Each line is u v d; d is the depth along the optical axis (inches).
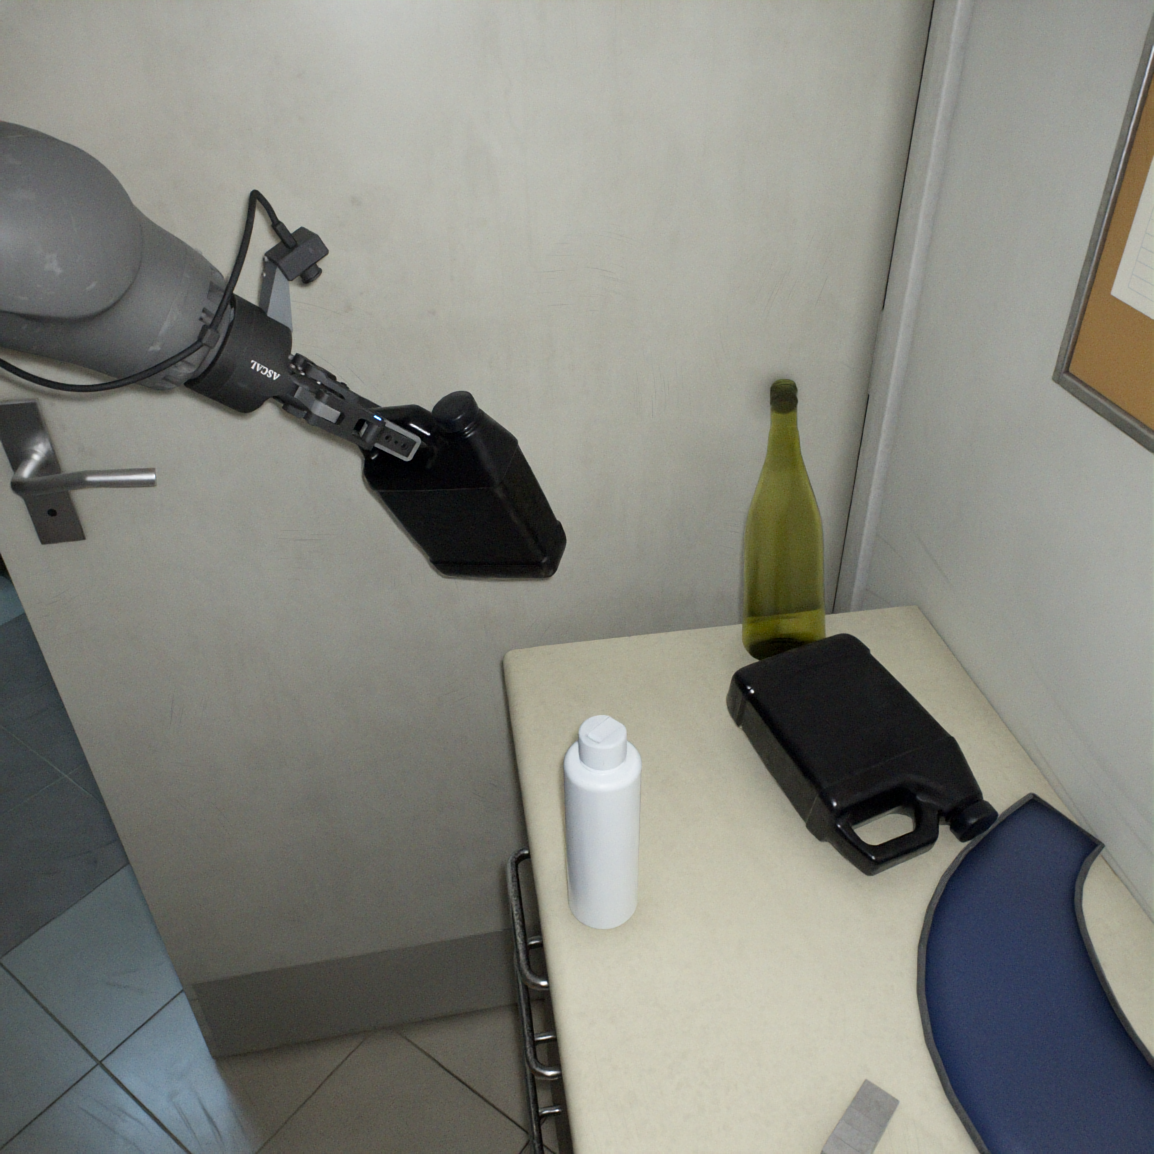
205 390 27.21
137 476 34.67
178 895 50.12
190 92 30.51
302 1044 59.40
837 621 38.28
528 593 43.69
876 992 25.38
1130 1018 24.69
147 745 44.39
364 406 29.46
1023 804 30.25
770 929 26.96
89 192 21.85
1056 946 26.09
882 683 31.41
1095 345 26.30
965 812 28.61
